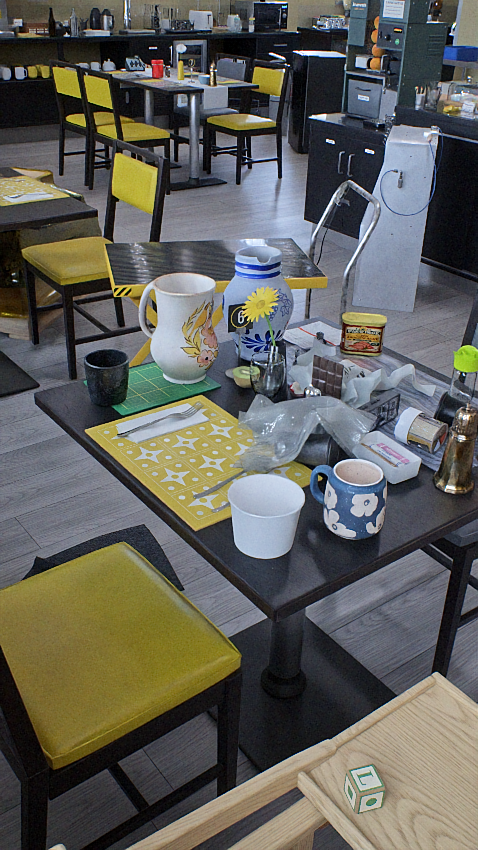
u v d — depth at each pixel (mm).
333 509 1281
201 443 1540
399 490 1432
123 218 5590
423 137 3985
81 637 1502
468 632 2199
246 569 1232
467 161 4232
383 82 4745
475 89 6678
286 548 1263
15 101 7509
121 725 1352
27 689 1389
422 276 4708
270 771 907
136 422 1597
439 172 4393
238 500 1297
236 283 1796
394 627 2206
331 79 7359
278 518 1211
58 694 1379
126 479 1447
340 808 898
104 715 1351
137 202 3419
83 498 2686
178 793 1552
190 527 1319
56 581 1629
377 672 2064
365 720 991
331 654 2088
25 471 2815
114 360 1694
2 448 2942
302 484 1430
